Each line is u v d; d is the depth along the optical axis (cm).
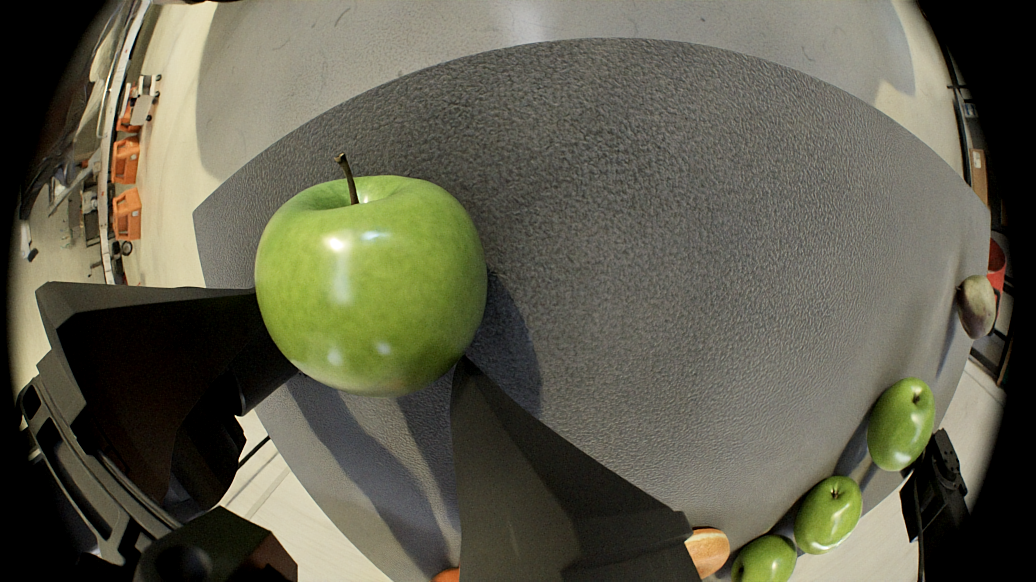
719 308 10.7
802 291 9.5
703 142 8.7
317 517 50.1
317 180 11.7
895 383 7.9
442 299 6.4
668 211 9.9
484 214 11.2
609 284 11.3
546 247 11.2
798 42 39.7
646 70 8.1
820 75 41.9
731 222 9.5
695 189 9.4
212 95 79.8
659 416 13.0
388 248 5.6
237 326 6.5
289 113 81.4
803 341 10.3
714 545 13.3
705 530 14.7
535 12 60.6
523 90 9.3
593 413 13.5
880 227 6.8
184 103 82.3
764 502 14.6
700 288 10.6
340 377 6.2
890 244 6.8
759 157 8.3
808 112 6.6
